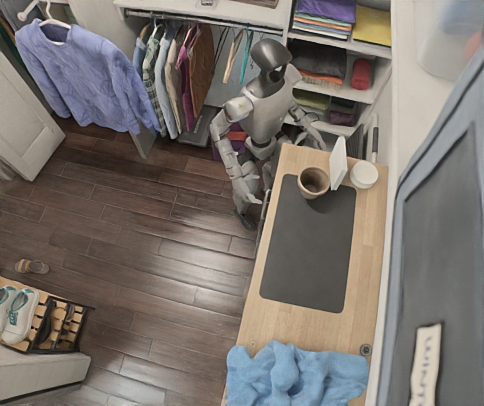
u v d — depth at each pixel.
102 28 1.441
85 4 1.277
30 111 2.027
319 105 1.853
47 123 2.210
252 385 0.933
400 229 0.292
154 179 2.306
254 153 1.527
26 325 1.351
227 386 0.947
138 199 2.242
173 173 2.327
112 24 1.510
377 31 1.388
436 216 0.214
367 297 1.068
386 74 1.498
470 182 0.169
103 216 2.187
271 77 1.143
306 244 1.140
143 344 1.856
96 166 2.348
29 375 1.242
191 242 2.121
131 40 1.731
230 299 1.975
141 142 2.215
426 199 0.243
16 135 1.992
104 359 1.813
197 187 2.283
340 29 1.363
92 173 2.324
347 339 1.012
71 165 2.351
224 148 1.376
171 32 1.727
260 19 1.400
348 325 1.031
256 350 0.999
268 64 1.029
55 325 1.575
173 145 2.424
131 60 1.636
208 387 1.764
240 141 2.136
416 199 0.263
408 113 0.395
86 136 2.459
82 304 1.781
